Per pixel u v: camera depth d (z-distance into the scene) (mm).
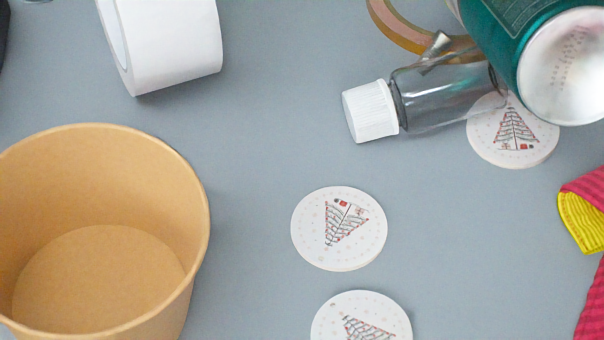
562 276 642
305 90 708
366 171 678
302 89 709
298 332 624
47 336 538
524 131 687
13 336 622
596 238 640
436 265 645
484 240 654
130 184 627
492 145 682
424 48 716
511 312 630
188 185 592
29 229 629
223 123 695
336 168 679
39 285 631
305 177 675
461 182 674
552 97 593
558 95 594
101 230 649
